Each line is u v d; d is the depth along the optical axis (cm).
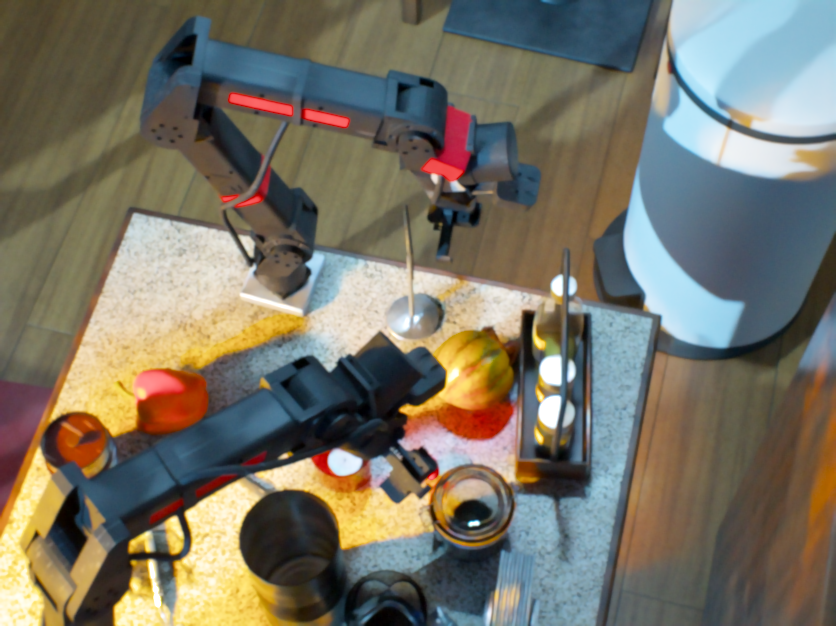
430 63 286.2
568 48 285.6
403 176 272.9
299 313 173.1
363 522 160.8
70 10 294.7
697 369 251.6
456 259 263.6
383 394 132.5
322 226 267.8
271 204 157.1
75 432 155.9
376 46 288.6
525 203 153.1
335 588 145.1
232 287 176.2
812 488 150.5
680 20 201.8
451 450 164.9
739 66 196.9
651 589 232.3
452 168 145.2
